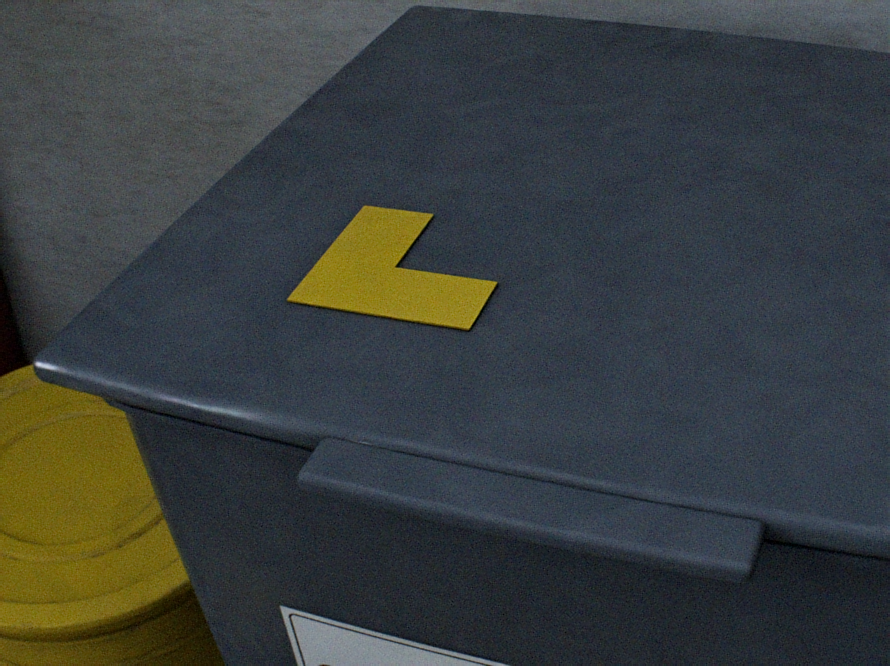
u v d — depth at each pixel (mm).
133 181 939
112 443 774
